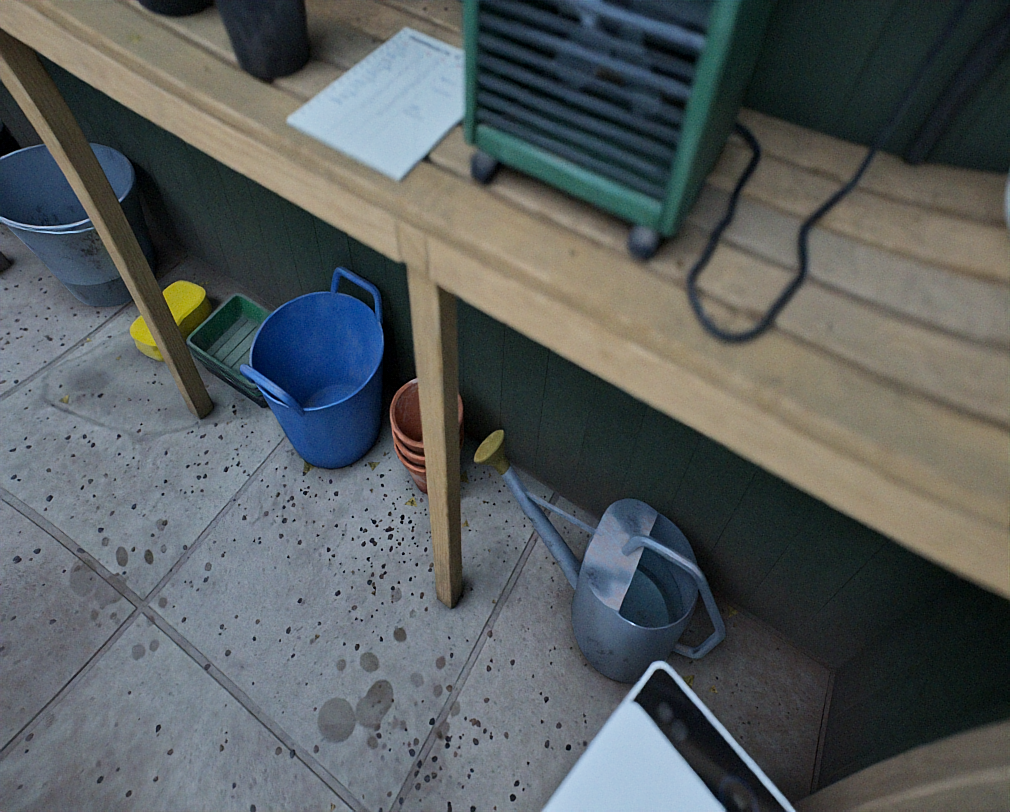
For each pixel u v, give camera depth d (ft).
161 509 4.156
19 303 5.117
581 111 1.977
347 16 2.462
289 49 2.142
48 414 4.548
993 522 1.372
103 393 4.664
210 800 3.262
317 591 3.875
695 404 1.638
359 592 3.878
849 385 1.503
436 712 3.512
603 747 1.997
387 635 3.738
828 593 3.384
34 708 3.514
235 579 3.904
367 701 3.534
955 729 2.529
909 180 1.953
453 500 3.039
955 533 1.432
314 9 2.506
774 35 2.028
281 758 3.367
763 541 3.436
